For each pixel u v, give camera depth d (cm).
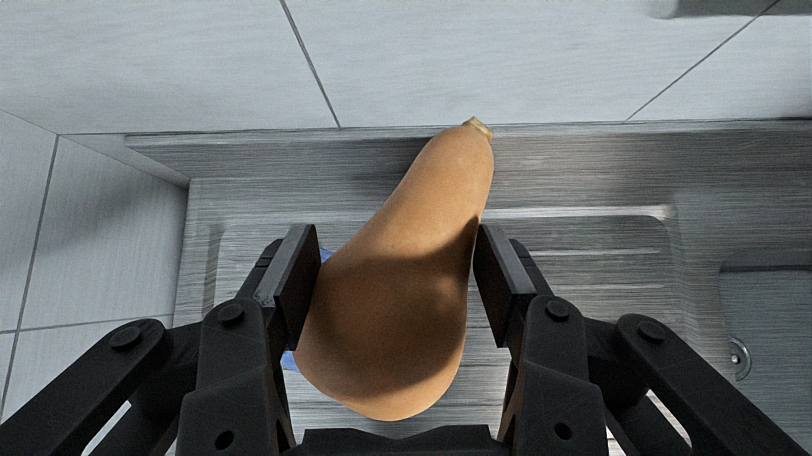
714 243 39.4
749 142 34.3
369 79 24.9
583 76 25.0
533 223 40.7
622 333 6.7
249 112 29.1
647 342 6.5
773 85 26.7
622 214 40.8
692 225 39.8
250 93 26.3
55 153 32.1
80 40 20.5
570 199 40.6
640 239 40.2
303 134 32.1
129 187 40.5
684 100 28.6
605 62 23.5
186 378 6.5
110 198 37.9
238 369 5.8
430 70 24.0
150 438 6.5
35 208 30.3
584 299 38.9
